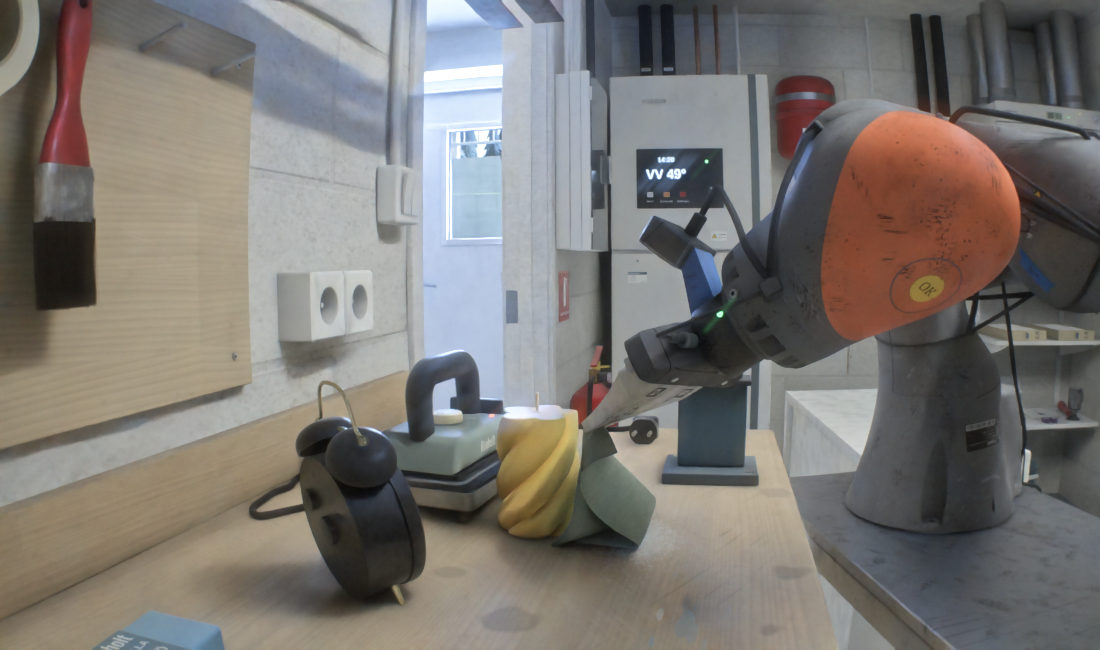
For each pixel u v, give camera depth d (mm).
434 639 419
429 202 3815
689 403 766
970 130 486
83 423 463
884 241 408
